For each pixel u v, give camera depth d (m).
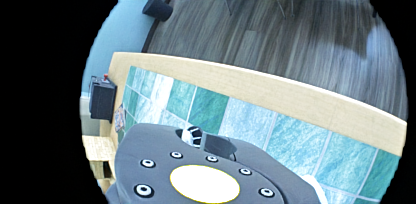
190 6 1.641
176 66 0.231
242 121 0.170
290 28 1.064
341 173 0.119
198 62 0.210
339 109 0.128
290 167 0.143
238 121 0.172
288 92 0.152
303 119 0.143
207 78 0.199
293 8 0.986
